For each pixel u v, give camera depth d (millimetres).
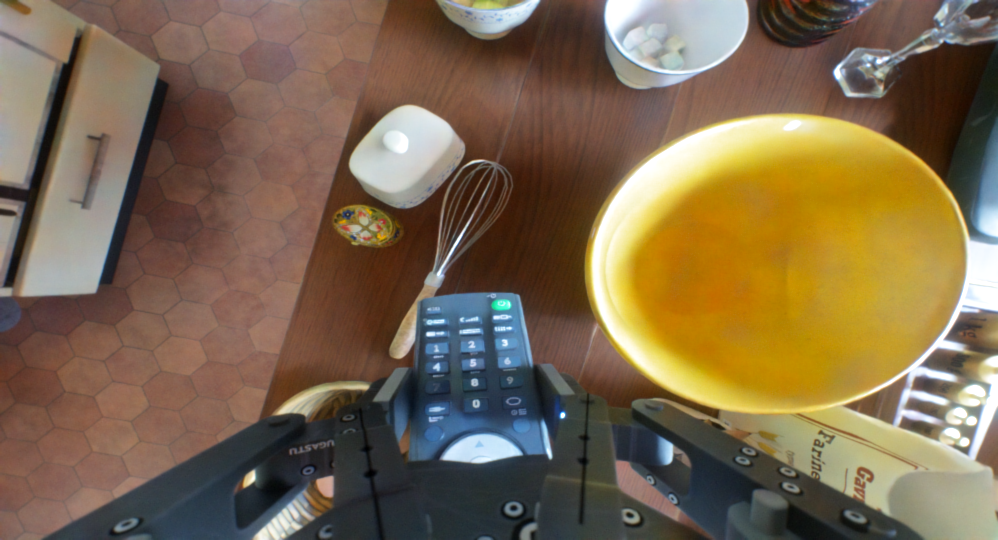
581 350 389
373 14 1083
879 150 263
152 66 953
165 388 1121
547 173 377
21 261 836
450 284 380
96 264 977
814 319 334
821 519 55
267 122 1089
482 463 73
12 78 718
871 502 234
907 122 389
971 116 373
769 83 381
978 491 233
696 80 378
